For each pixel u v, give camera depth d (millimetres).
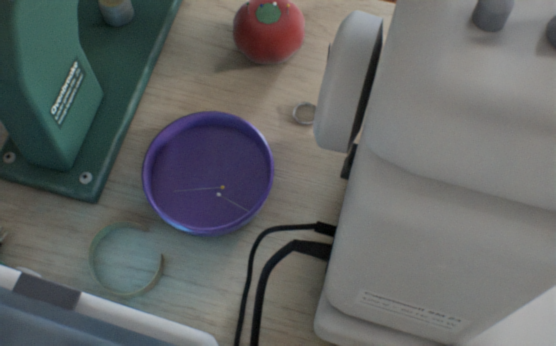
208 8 587
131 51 549
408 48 223
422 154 223
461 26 221
